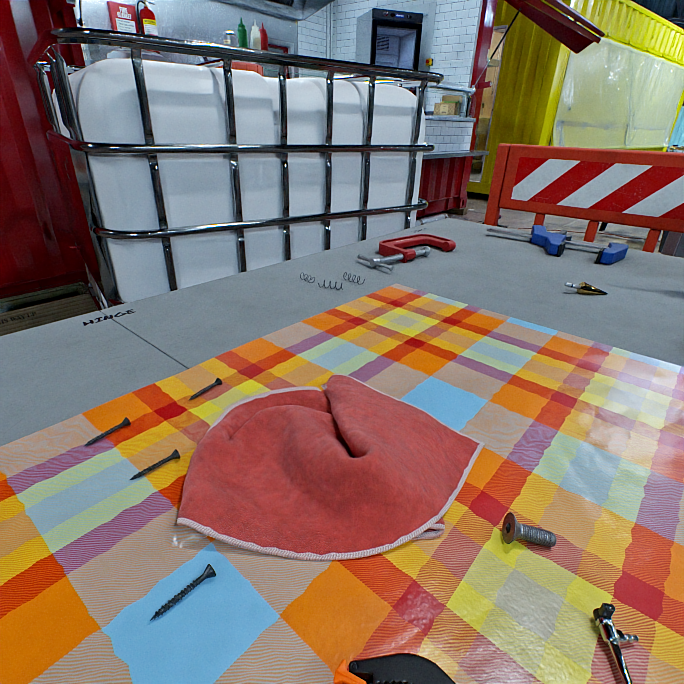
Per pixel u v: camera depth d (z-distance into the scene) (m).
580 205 1.315
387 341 0.531
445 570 0.260
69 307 2.143
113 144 1.033
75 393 0.413
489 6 4.578
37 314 2.047
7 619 0.228
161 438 0.358
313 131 1.340
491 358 0.500
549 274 0.801
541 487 0.323
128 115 1.046
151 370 0.455
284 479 0.314
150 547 0.267
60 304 2.108
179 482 0.315
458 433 0.371
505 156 1.400
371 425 0.338
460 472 0.330
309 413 0.351
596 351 0.525
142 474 0.317
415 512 0.283
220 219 1.267
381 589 0.248
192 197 1.198
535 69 5.681
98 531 0.277
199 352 0.493
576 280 0.773
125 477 0.318
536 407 0.415
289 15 5.282
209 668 0.210
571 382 0.458
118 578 0.249
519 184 1.403
